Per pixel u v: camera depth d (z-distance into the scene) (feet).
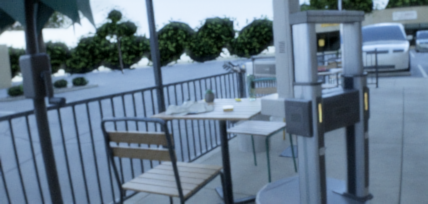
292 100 4.867
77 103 6.580
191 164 6.219
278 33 5.003
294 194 6.040
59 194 3.224
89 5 3.238
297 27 4.696
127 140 5.009
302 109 4.720
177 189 4.776
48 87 2.962
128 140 4.999
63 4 2.744
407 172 8.406
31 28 2.976
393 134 12.033
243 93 13.237
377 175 8.489
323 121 4.786
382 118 14.716
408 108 16.248
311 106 4.660
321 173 4.820
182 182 5.376
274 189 6.337
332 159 10.063
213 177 5.638
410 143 10.748
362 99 5.288
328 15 4.760
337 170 9.141
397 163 9.139
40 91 2.981
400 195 7.220
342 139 12.075
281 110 5.167
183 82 9.704
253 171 9.654
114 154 5.259
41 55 2.993
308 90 4.663
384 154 10.014
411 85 24.158
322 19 4.669
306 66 4.666
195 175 5.620
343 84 5.487
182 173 5.778
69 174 6.440
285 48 4.928
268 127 8.651
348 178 5.687
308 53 4.614
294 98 4.931
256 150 11.433
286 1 4.774
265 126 8.797
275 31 5.057
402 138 11.460
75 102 6.539
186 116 6.351
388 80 28.463
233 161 10.712
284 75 5.032
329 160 10.000
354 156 5.517
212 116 6.091
